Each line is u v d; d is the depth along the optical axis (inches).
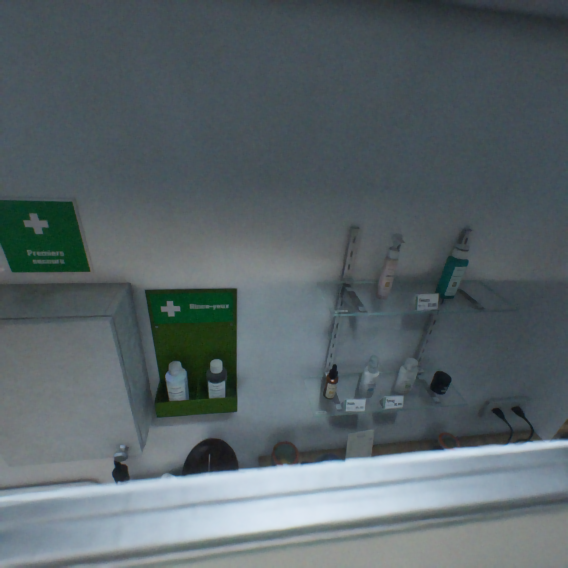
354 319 35.27
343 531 10.41
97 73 21.20
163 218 26.68
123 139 23.35
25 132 22.29
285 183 26.64
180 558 9.66
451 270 28.37
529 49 24.09
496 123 26.56
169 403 33.13
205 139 24.11
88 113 22.25
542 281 36.33
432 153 27.09
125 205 25.72
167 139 23.75
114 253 27.62
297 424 43.30
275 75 22.66
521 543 17.80
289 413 41.89
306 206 27.91
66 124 22.39
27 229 25.52
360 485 10.87
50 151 23.08
